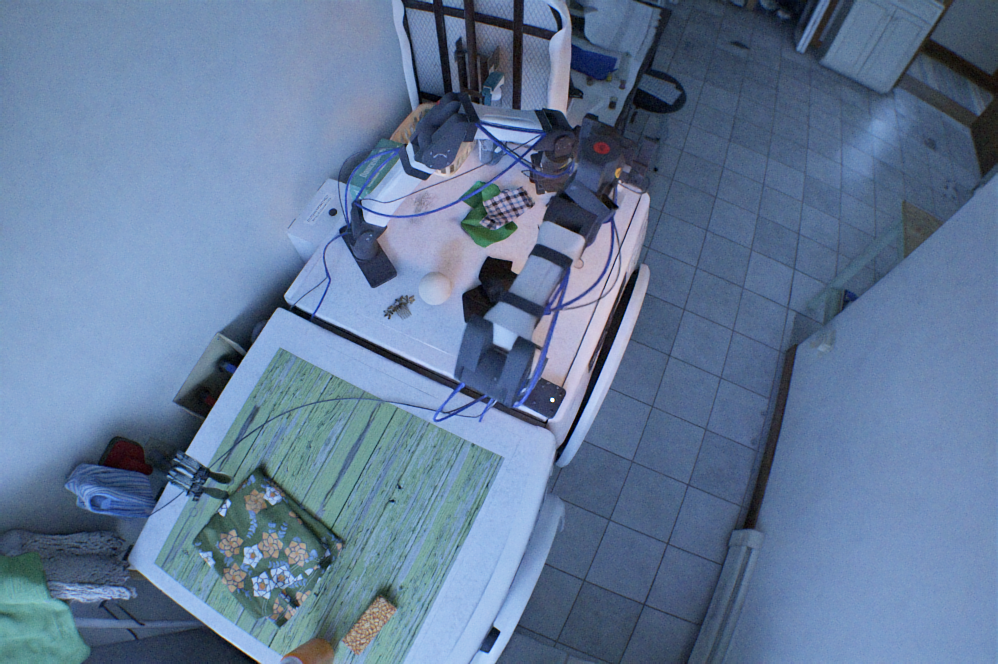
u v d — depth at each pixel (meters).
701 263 2.307
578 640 1.632
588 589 1.712
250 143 0.990
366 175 1.155
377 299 1.136
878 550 0.979
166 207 0.847
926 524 0.852
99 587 0.749
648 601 1.685
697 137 2.678
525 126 0.916
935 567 0.764
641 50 1.870
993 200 0.937
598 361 1.225
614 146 0.676
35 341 0.662
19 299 0.610
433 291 1.069
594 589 1.712
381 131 1.477
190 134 0.826
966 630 0.600
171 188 0.840
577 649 1.618
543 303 0.663
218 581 0.862
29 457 0.703
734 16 3.314
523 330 0.626
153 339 0.942
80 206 0.665
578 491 1.872
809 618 1.112
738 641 1.401
